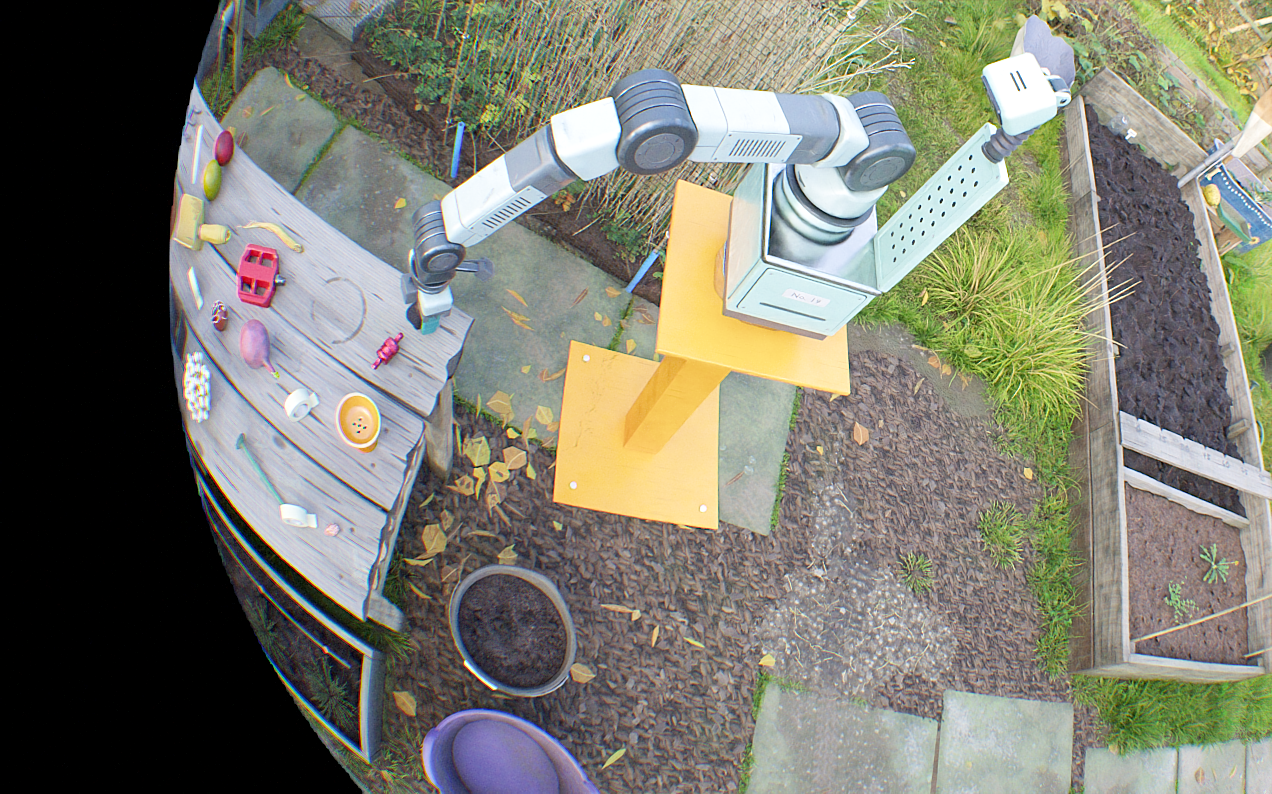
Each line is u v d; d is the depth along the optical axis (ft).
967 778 5.864
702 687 5.011
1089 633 7.449
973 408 8.832
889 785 5.383
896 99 11.428
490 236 5.875
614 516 5.406
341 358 2.381
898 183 10.265
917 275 9.453
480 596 3.748
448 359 2.821
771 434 6.869
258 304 2.040
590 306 6.285
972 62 13.502
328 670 2.372
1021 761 6.323
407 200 5.365
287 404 1.935
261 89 4.218
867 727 5.660
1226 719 8.103
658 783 4.216
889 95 11.365
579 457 5.430
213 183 1.800
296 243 2.348
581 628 4.659
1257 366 14.812
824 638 5.979
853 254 3.657
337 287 2.497
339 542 1.956
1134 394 9.785
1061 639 7.639
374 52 5.337
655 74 2.459
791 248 3.412
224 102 3.639
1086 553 8.193
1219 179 15.618
